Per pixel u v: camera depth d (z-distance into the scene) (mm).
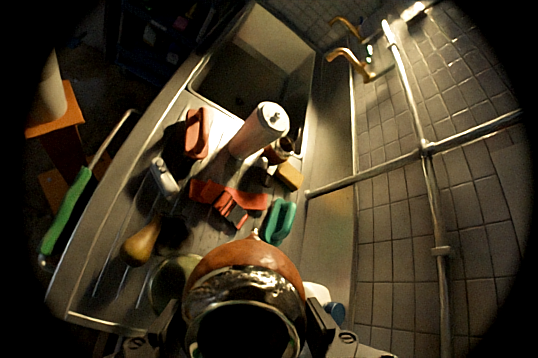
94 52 1198
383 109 690
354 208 600
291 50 1255
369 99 773
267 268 127
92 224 380
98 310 342
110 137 479
